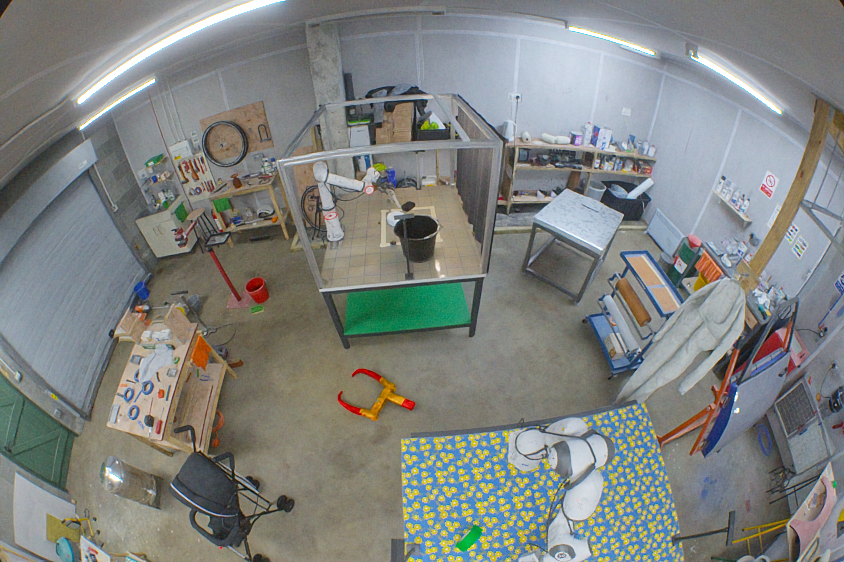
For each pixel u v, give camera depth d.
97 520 1.167
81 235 2.189
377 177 2.393
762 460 1.484
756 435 1.701
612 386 2.422
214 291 3.396
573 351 2.716
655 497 1.066
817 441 0.877
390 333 2.704
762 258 0.853
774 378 1.195
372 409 2.337
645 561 0.829
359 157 3.484
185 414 1.953
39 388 1.291
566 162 3.779
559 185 4.301
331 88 2.776
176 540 1.383
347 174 3.575
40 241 1.477
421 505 1.203
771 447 1.526
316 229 4.145
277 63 2.682
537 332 2.891
